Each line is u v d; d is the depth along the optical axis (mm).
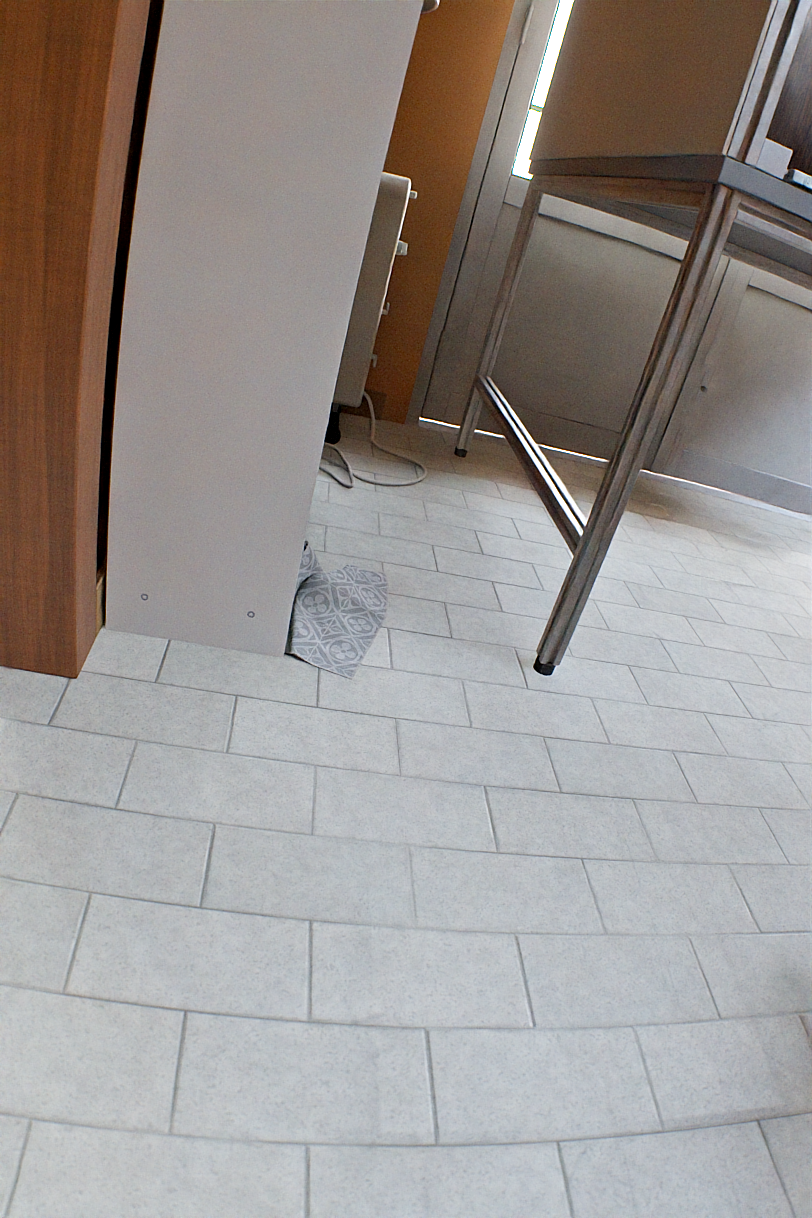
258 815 719
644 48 916
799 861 840
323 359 750
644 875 770
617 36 1027
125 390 746
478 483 1685
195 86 594
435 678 995
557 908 706
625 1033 595
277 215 667
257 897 636
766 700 1163
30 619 763
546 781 869
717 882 782
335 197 663
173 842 662
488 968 628
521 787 849
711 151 712
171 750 762
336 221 676
